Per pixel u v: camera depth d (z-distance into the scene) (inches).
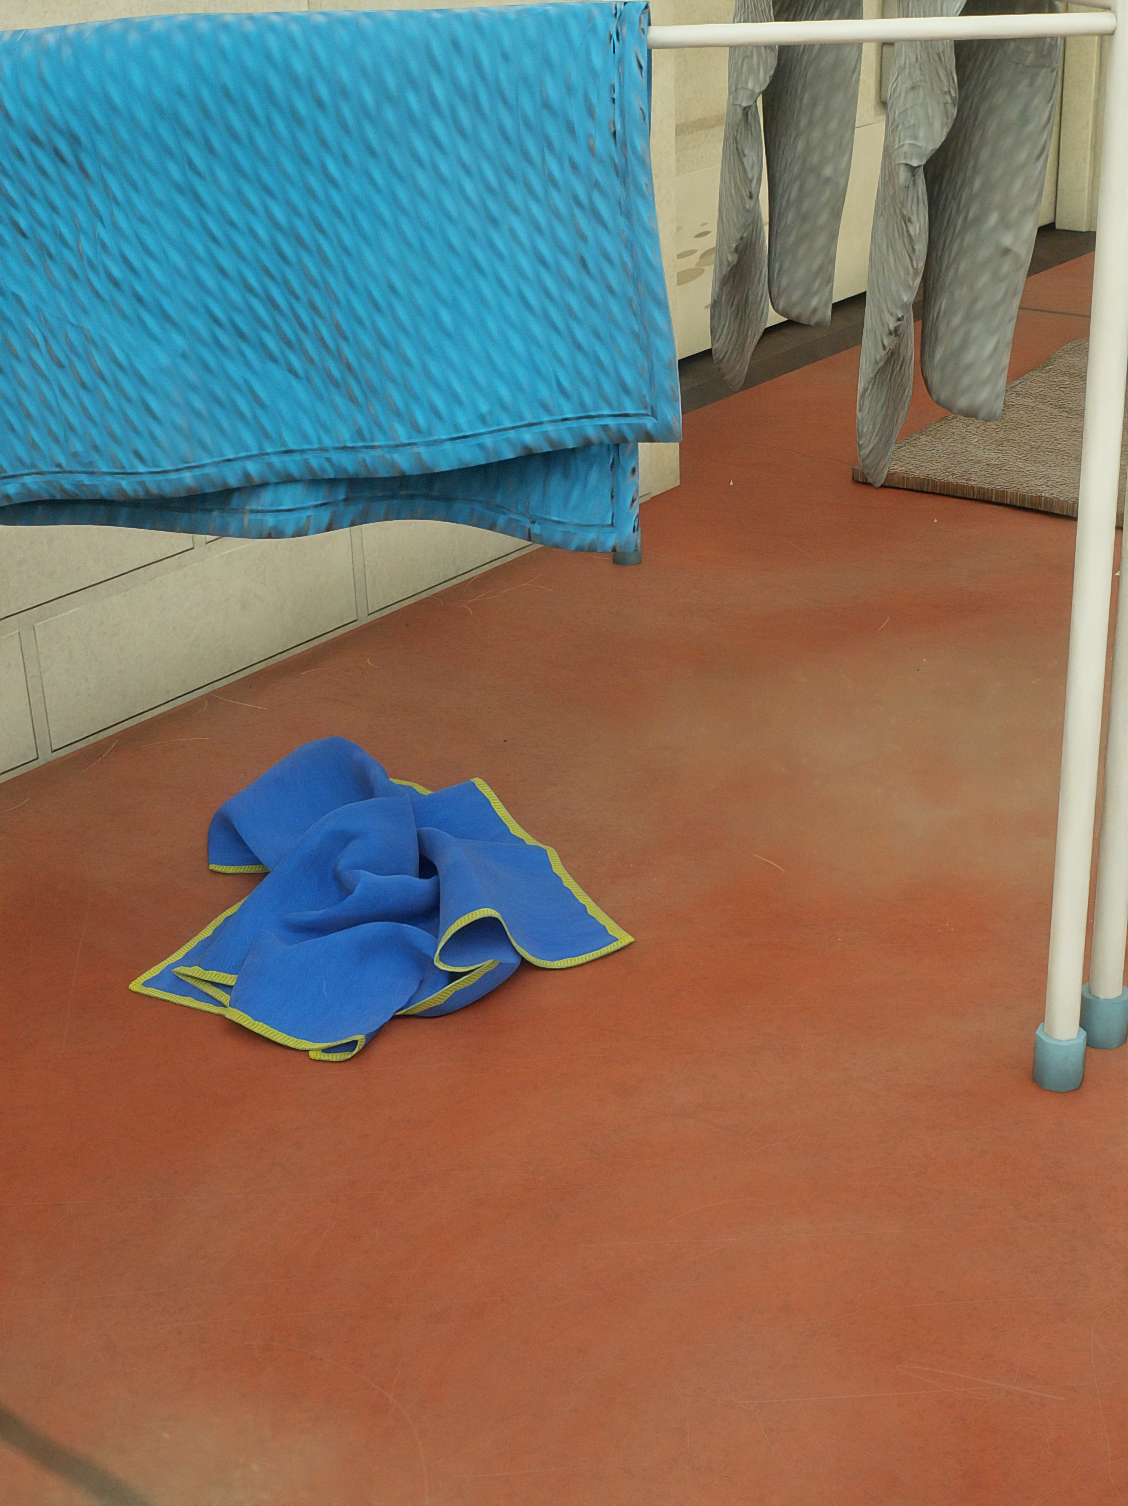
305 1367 25.58
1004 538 51.64
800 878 36.31
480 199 25.52
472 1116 30.23
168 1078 31.40
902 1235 27.45
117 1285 27.10
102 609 41.93
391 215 25.53
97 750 42.19
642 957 34.09
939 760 40.37
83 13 38.36
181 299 25.98
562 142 25.12
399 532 48.16
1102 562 27.14
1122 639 28.79
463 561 50.14
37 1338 26.23
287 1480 23.89
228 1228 28.09
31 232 25.75
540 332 26.17
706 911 35.38
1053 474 54.73
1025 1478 23.51
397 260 25.69
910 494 54.98
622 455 27.97
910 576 49.48
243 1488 23.80
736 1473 23.74
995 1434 24.14
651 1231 27.71
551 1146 29.50
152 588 42.82
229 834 37.59
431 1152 29.47
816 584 49.23
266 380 26.77
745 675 44.47
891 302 32.26
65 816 39.53
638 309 25.92
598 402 26.62
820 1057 31.28
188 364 26.33
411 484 28.36
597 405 26.64
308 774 37.60
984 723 41.84
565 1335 25.93
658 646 46.11
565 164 25.24
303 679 45.14
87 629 41.75
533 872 36.58
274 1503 23.57
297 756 38.04
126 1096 31.01
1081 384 61.81
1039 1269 26.74
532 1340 25.87
